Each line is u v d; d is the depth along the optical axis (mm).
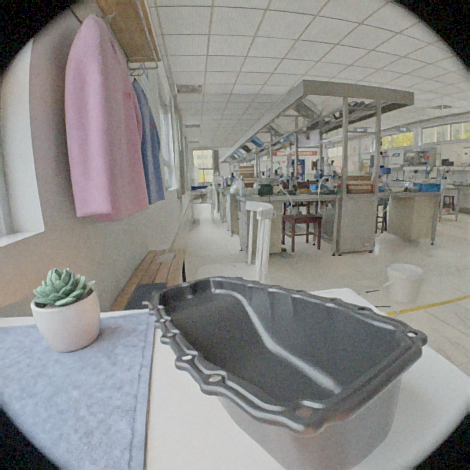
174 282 1323
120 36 1277
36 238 598
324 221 3401
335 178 2771
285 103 3044
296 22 2709
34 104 584
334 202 2923
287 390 232
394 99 2681
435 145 7264
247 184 5483
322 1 2267
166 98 4260
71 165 694
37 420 192
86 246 899
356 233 3003
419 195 3117
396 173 9139
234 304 350
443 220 5181
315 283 2280
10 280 488
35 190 611
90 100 681
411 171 8403
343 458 121
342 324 213
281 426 100
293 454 118
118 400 226
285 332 287
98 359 285
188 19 2590
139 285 1294
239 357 287
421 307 1737
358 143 11203
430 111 6369
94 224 986
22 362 270
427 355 269
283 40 3148
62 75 725
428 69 3690
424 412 195
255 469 166
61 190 738
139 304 1086
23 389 227
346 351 209
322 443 113
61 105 732
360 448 128
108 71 757
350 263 2764
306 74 4333
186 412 219
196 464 171
